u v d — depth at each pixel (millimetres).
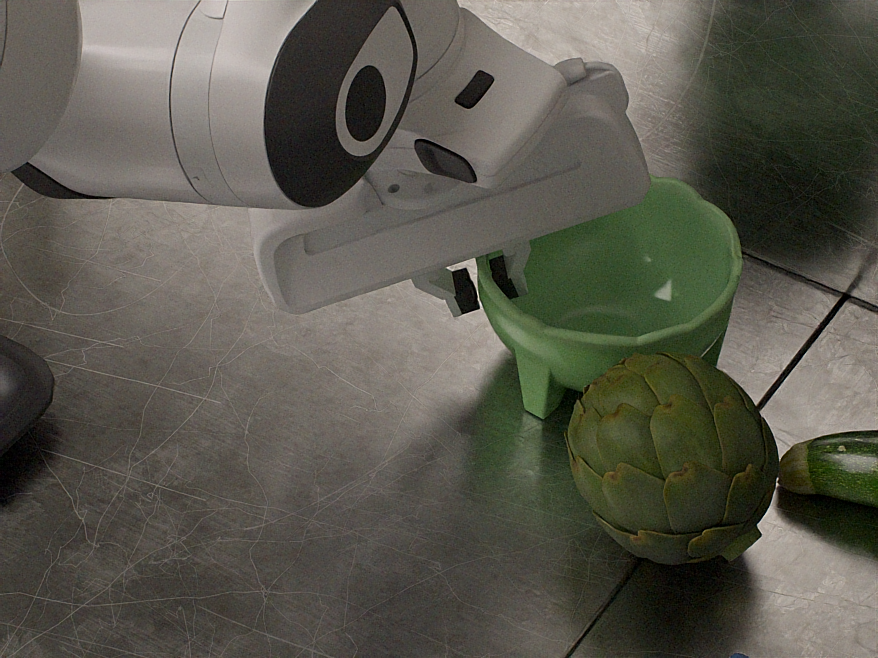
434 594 1276
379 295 1432
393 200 1277
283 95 1094
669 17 1388
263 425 1358
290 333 1409
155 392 1374
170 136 1117
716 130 1417
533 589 1279
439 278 1353
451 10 1213
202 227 1470
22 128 920
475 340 1407
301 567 1287
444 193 1270
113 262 1448
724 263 1374
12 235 1462
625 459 1236
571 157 1286
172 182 1136
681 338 1315
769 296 1436
